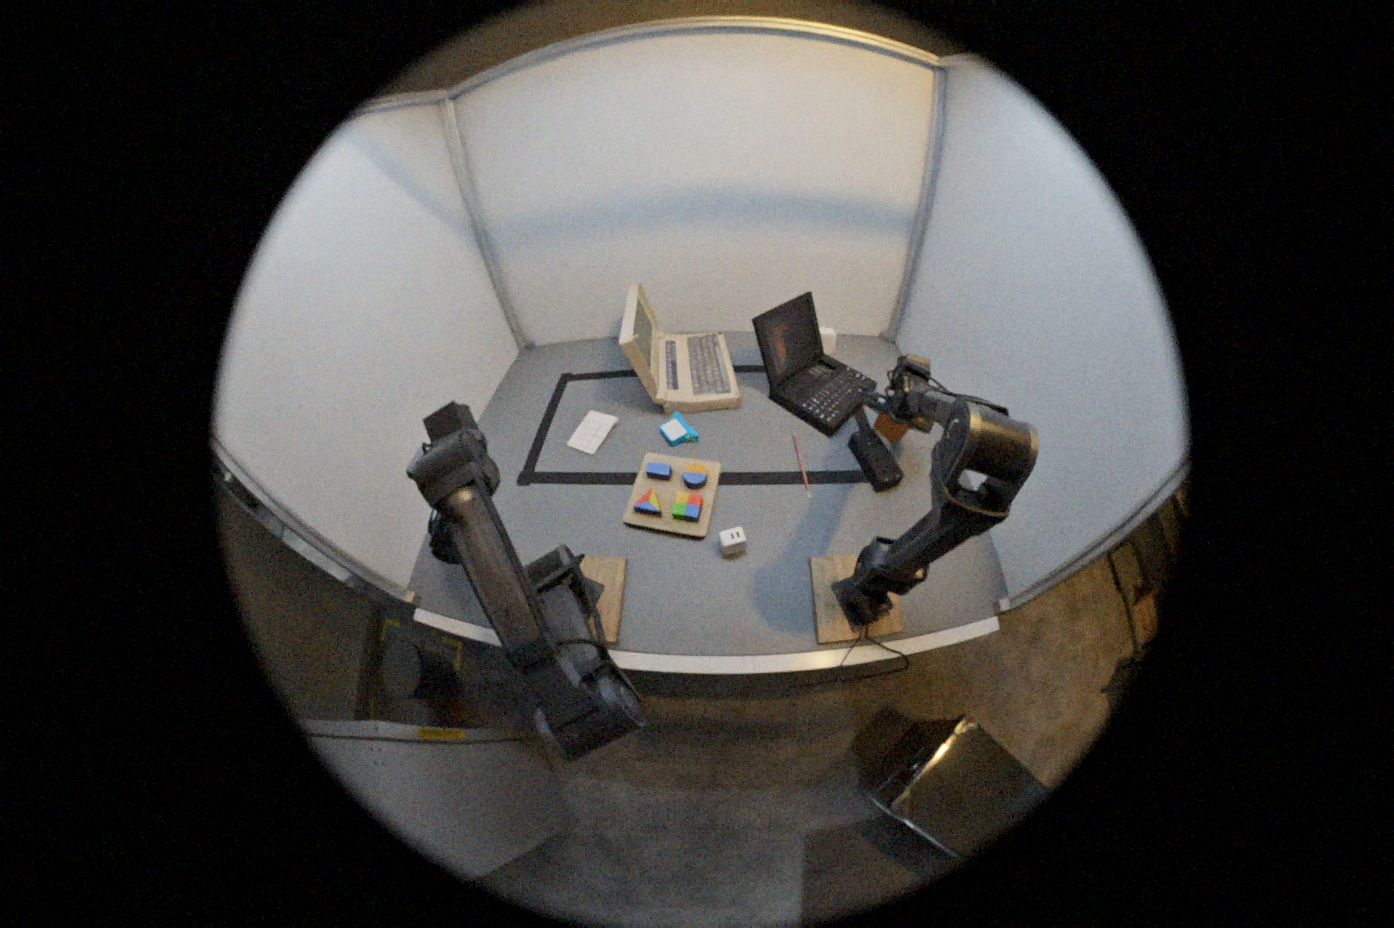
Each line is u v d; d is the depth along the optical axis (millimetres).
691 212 813
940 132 491
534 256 896
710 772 941
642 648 540
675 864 661
